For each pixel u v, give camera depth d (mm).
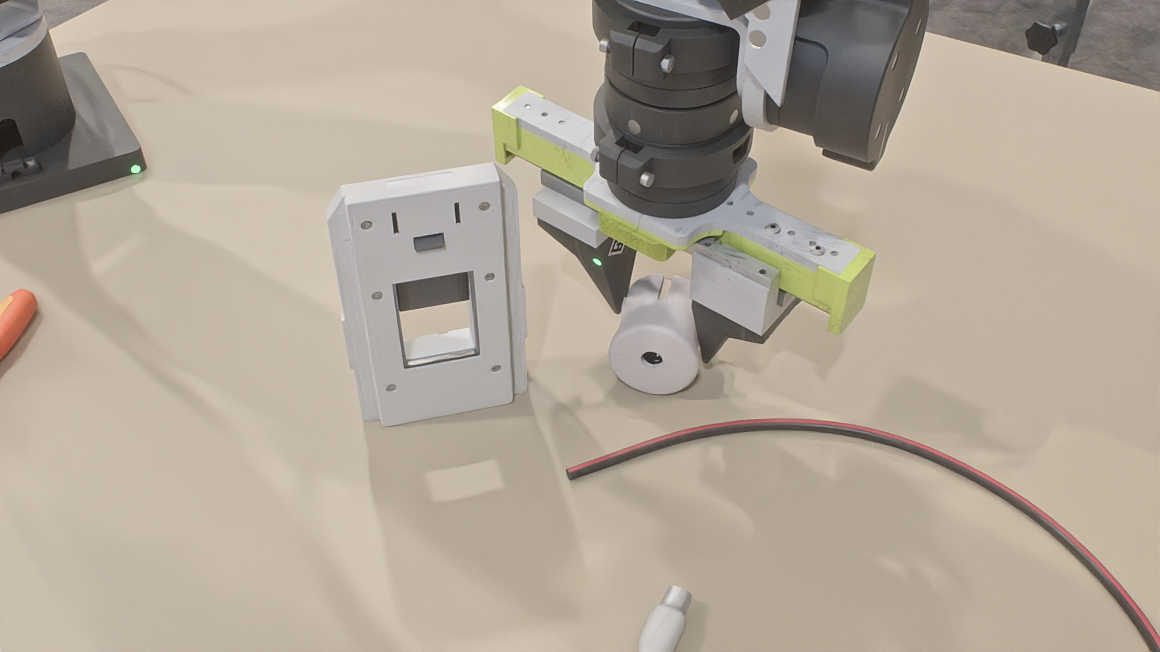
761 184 714
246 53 841
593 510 528
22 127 703
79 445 561
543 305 633
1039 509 518
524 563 507
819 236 489
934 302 631
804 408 573
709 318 533
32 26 697
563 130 539
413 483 541
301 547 514
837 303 484
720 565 505
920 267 653
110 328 623
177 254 669
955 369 593
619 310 602
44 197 708
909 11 403
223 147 751
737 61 451
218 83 810
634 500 532
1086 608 487
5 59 678
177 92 802
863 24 405
